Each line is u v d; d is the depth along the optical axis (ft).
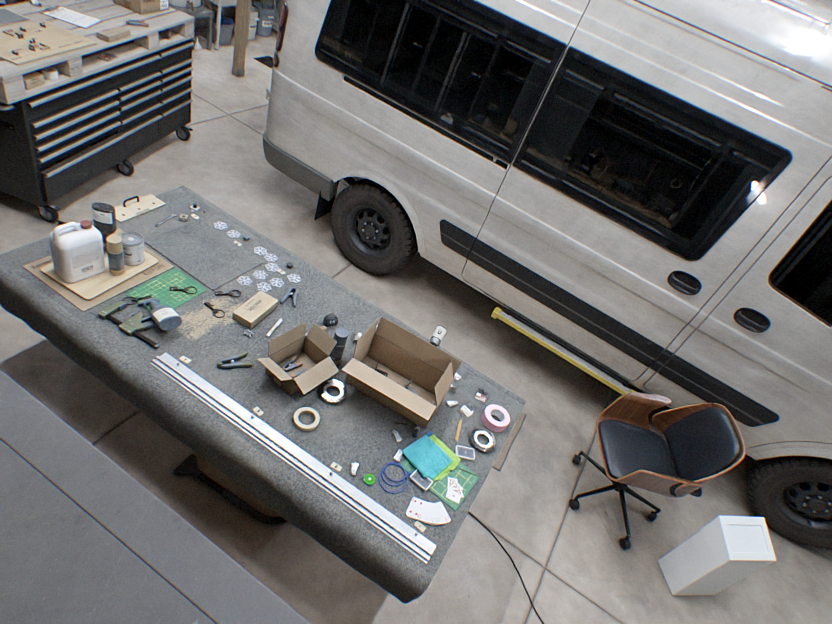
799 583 11.620
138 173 15.048
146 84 14.029
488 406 8.795
